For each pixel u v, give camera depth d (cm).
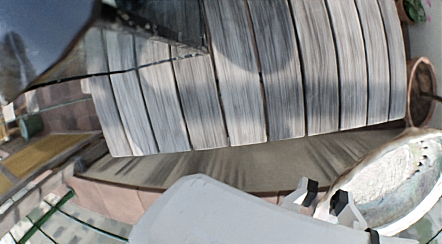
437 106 42.7
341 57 19.4
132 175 70.7
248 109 24.1
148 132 27.7
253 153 82.5
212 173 69.5
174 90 24.8
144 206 60.1
